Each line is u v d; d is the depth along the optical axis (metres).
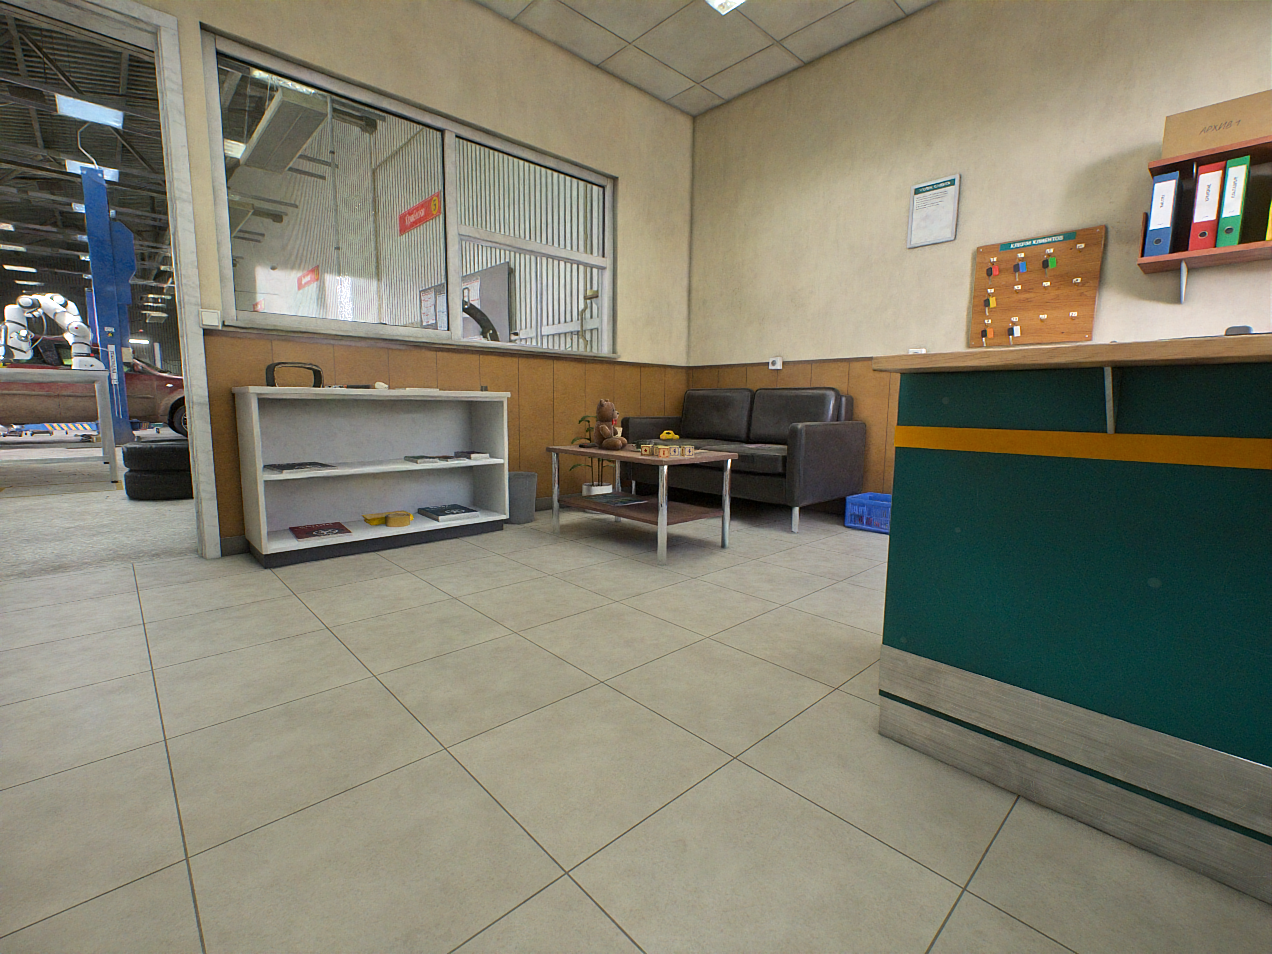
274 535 2.467
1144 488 0.836
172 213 2.265
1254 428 0.752
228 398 2.412
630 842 0.880
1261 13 2.142
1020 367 0.896
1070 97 2.567
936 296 3.035
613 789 1.000
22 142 12.827
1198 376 0.786
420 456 2.838
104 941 0.713
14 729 1.163
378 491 2.850
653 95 3.844
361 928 0.733
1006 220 2.779
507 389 3.314
